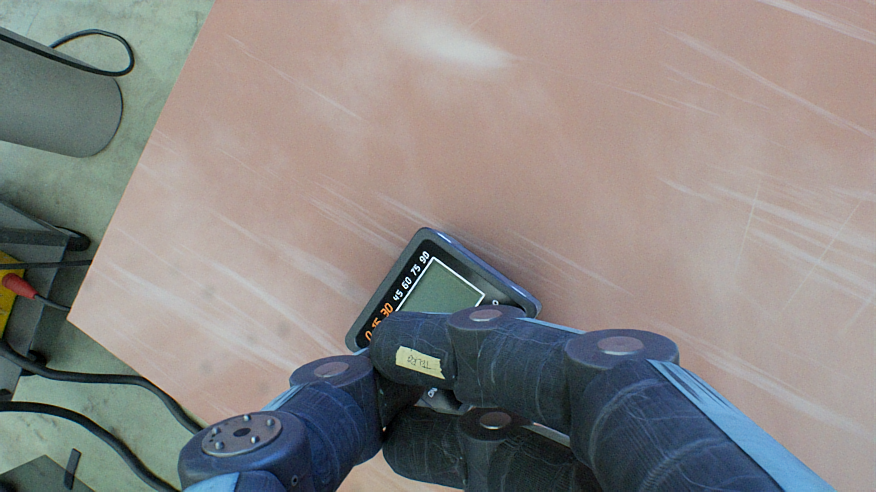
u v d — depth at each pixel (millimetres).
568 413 117
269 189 258
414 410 165
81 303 281
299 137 256
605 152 221
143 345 269
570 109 226
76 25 1394
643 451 81
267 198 258
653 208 215
